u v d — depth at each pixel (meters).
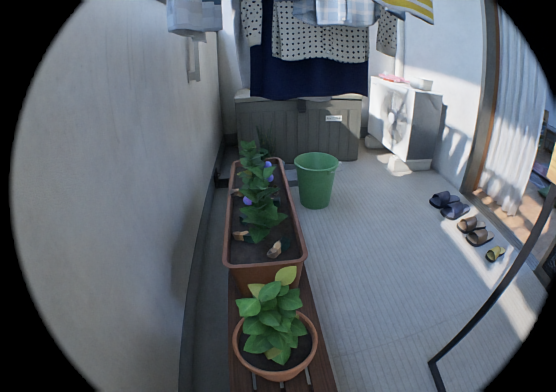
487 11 0.883
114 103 0.421
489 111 1.268
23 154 0.165
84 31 0.251
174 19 0.348
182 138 0.976
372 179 1.796
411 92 1.548
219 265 1.108
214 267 1.096
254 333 0.360
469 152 1.466
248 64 0.927
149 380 0.368
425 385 0.548
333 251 1.186
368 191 1.652
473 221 1.206
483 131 1.342
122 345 0.329
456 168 1.638
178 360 0.569
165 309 0.596
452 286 0.917
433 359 0.594
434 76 1.700
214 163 1.757
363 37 0.633
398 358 0.674
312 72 0.833
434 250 1.135
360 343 0.755
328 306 0.914
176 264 0.768
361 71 0.847
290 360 0.429
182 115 0.975
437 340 0.701
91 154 0.346
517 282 0.821
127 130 0.494
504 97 1.179
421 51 1.774
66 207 0.266
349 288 0.987
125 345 0.340
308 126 1.851
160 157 0.720
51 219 0.225
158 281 0.595
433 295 0.896
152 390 0.358
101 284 0.329
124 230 0.458
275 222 0.706
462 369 0.553
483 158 1.475
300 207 1.509
